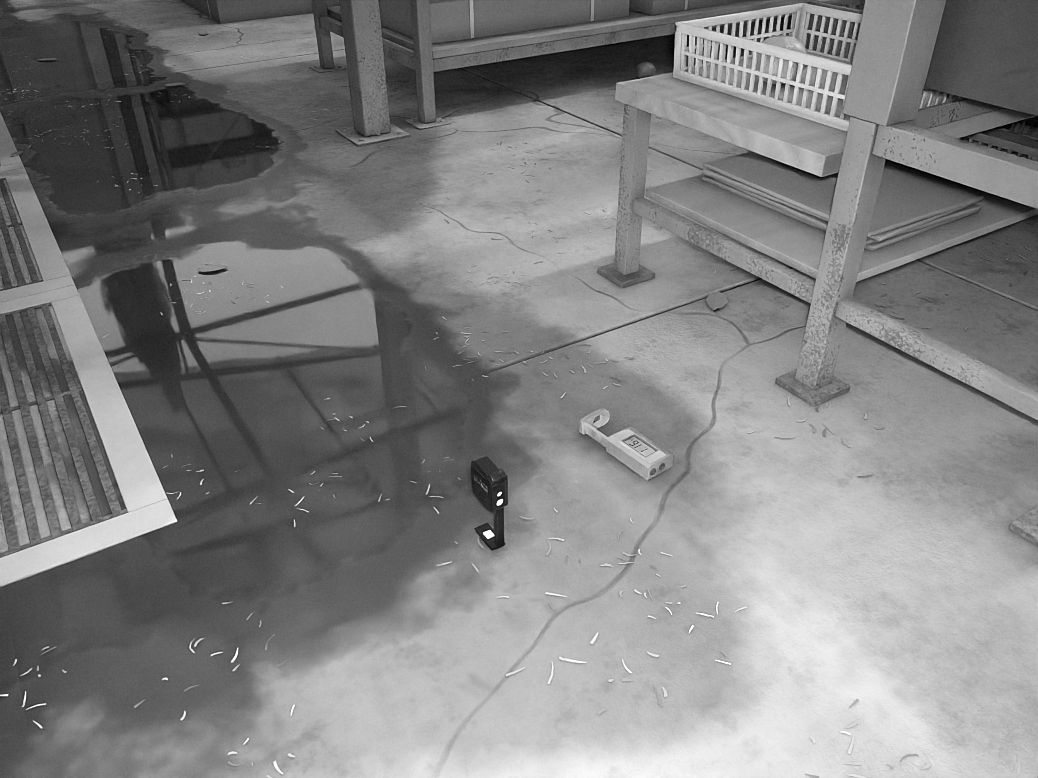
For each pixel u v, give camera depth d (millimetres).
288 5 3823
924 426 1233
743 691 862
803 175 1500
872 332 1175
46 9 4021
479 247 1758
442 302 1560
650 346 1425
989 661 891
